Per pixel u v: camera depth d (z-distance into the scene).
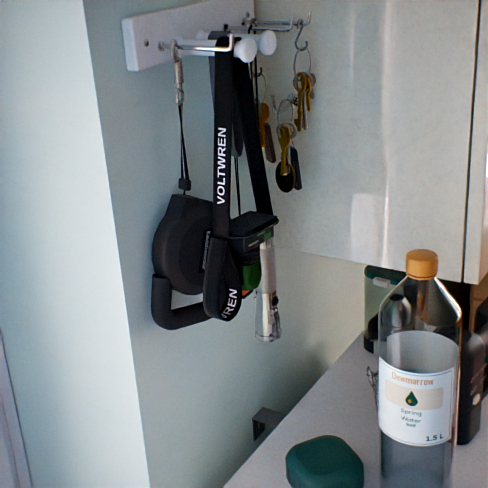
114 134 0.765
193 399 0.970
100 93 0.739
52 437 0.992
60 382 0.939
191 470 0.994
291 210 1.014
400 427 0.845
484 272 0.927
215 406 1.020
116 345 0.856
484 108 0.832
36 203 0.839
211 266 0.823
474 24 0.805
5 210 0.872
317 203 0.988
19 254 0.889
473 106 0.844
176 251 0.820
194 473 1.002
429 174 0.892
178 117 0.849
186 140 0.869
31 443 1.024
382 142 0.908
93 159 0.768
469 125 0.846
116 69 0.753
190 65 0.853
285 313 1.151
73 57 0.732
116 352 0.861
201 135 0.892
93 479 0.977
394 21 0.848
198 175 0.900
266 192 0.861
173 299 0.897
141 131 0.799
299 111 0.891
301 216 1.009
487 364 1.127
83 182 0.788
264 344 1.110
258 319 0.987
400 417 0.840
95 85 0.731
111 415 0.908
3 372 0.979
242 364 1.064
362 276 1.391
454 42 0.822
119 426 0.908
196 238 0.835
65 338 0.901
